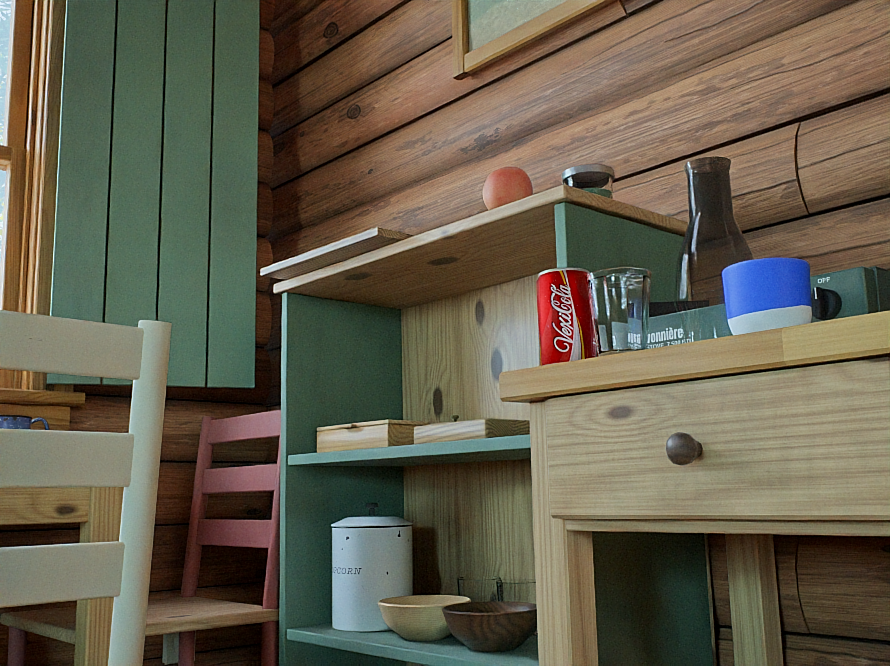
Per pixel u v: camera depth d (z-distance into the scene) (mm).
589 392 1018
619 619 1249
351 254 1636
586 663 1032
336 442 1736
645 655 1275
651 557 1314
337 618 1690
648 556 1310
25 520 1286
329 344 1879
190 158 2175
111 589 937
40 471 889
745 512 854
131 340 960
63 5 2183
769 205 1420
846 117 1345
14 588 869
